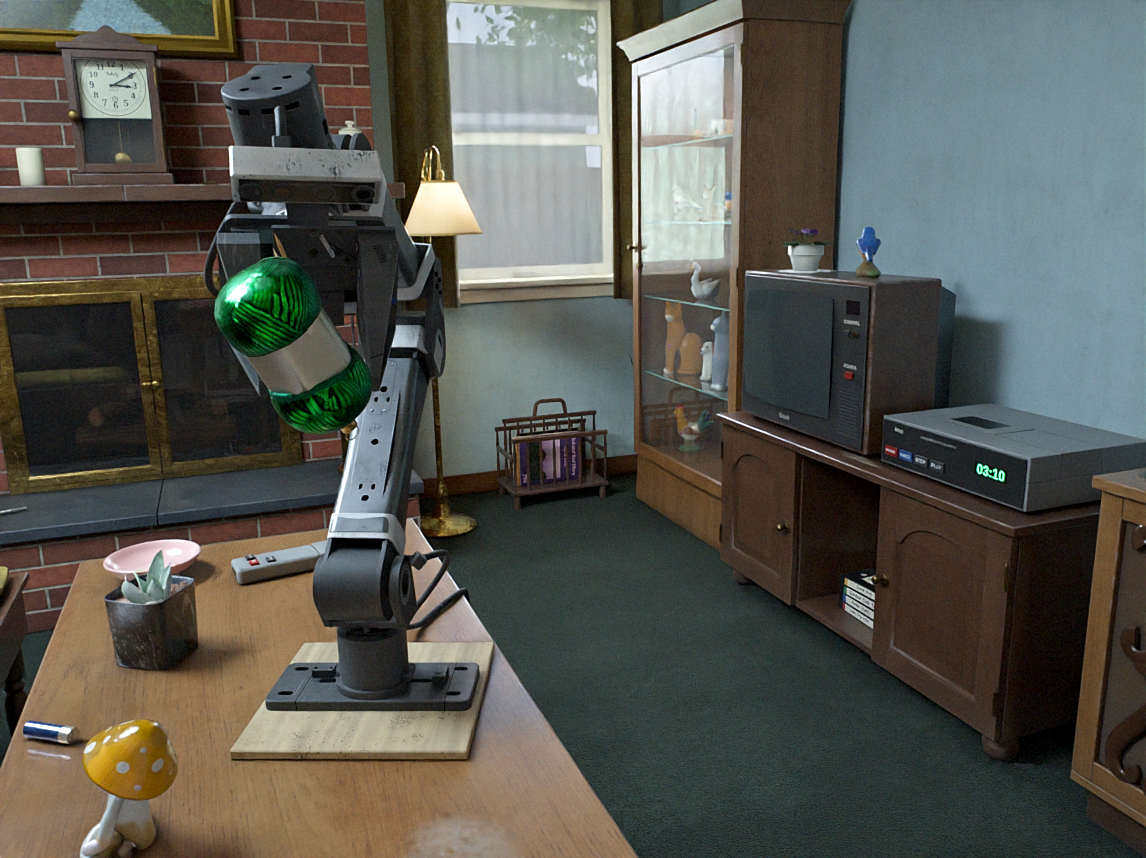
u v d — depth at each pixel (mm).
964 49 2510
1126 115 2088
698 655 2528
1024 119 2348
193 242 3057
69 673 941
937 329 2341
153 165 2843
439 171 3091
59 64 2877
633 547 3354
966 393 2623
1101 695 1737
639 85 3523
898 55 2748
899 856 1729
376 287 585
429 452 3954
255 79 639
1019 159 2375
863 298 2279
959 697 2044
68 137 2924
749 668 2451
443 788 739
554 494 4008
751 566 2835
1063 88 2234
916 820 1830
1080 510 1931
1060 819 1824
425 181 3066
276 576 1179
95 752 647
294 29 3091
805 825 1822
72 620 1067
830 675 2405
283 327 502
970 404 2613
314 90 654
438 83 3573
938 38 2594
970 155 2526
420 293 930
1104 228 2167
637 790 1943
